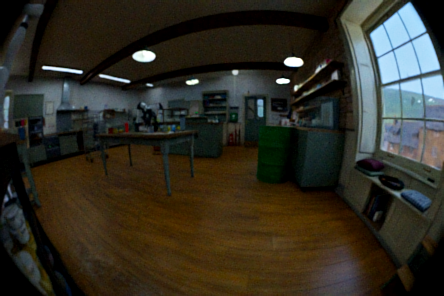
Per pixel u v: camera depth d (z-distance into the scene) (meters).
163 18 1.670
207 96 5.422
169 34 1.996
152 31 2.006
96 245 0.612
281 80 3.428
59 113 2.521
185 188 1.884
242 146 5.445
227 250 0.844
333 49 1.391
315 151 1.542
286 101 4.893
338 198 1.333
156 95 6.342
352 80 1.082
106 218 0.976
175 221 1.162
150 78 4.851
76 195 1.166
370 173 0.841
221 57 3.622
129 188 1.704
